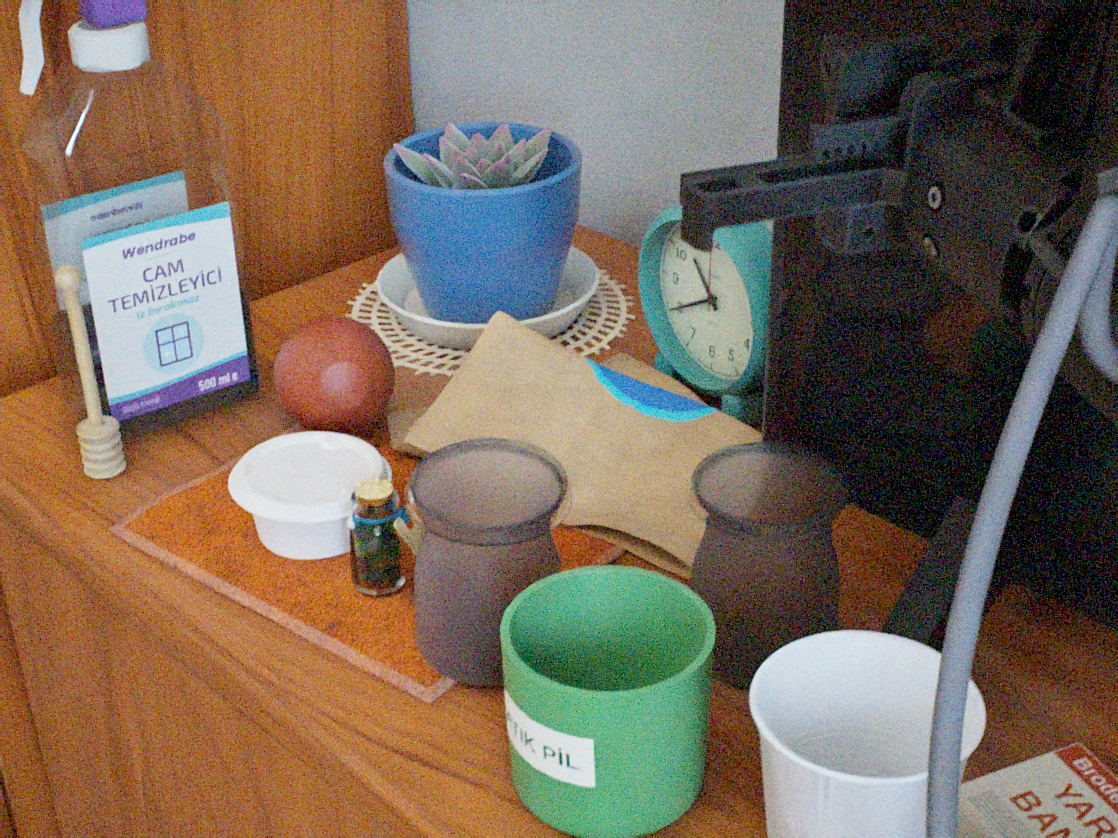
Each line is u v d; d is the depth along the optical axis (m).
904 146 0.455
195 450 0.826
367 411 0.801
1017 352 0.588
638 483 0.769
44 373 1.025
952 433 0.624
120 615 0.785
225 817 0.780
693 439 0.780
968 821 0.569
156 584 0.727
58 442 0.835
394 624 0.694
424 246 0.889
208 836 0.807
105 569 0.741
